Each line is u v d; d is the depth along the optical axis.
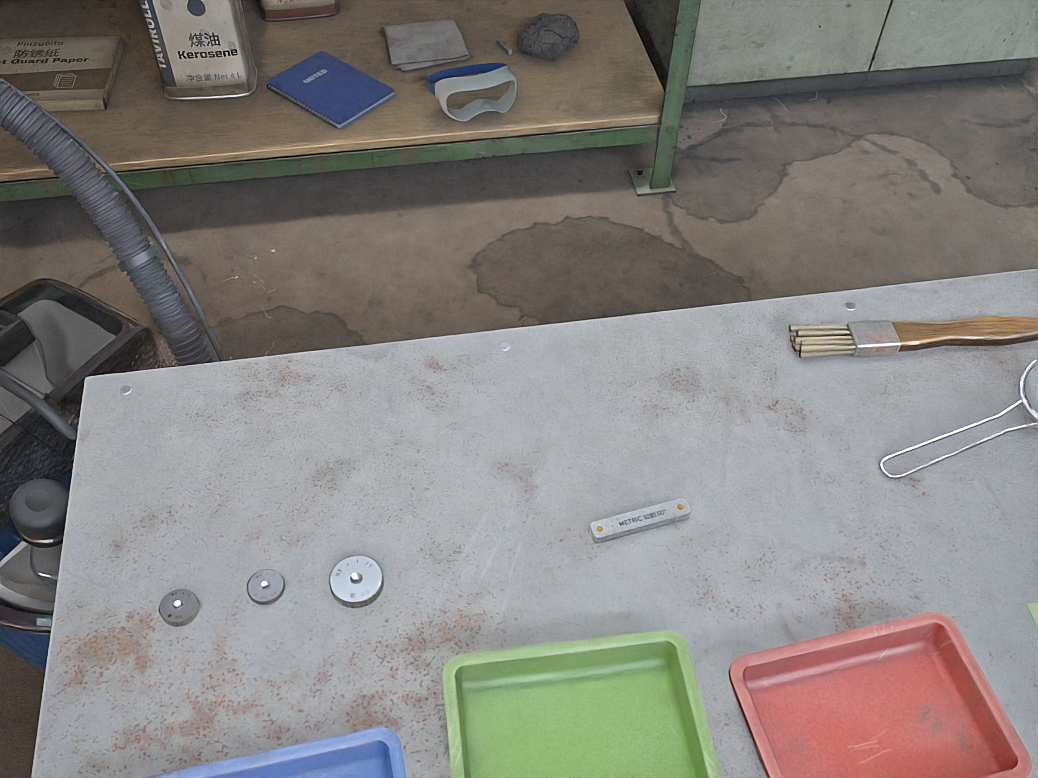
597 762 0.534
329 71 1.966
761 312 0.754
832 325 0.747
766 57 2.132
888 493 0.652
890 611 0.598
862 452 0.672
